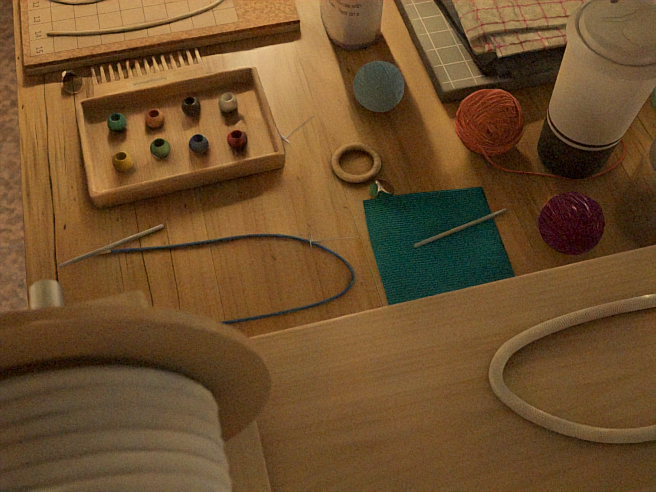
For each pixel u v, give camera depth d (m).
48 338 0.284
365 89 0.764
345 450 0.479
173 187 0.731
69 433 0.284
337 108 0.802
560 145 0.717
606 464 0.476
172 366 0.329
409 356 0.515
